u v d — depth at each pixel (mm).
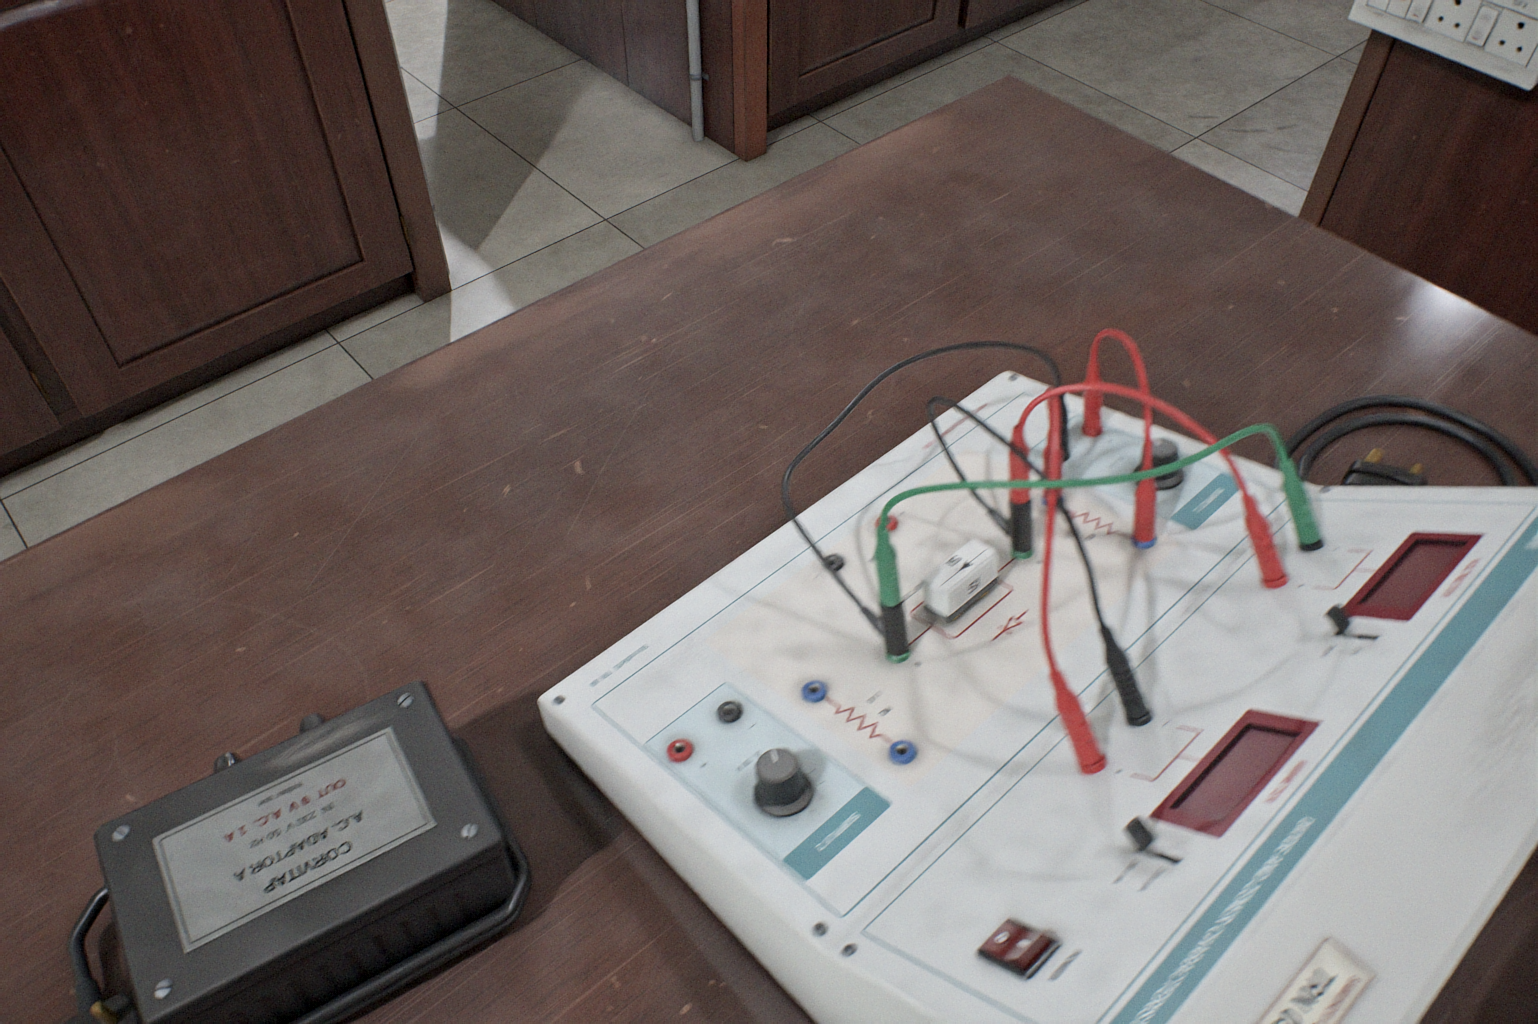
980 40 2914
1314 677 428
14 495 1868
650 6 2514
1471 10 1223
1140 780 418
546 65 2822
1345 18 3011
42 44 1519
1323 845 353
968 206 853
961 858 422
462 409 706
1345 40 2929
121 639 591
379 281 2088
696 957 484
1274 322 765
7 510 1846
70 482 1887
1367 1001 321
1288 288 789
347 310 2156
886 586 485
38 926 491
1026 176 880
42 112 1566
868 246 819
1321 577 485
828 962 408
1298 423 700
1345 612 441
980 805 446
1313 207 1533
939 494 599
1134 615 511
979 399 661
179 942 419
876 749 475
